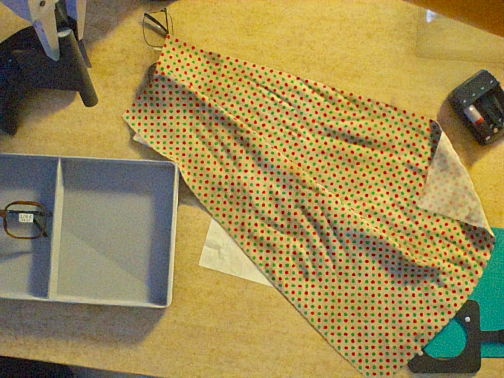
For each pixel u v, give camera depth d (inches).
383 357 30.07
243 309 30.47
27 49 29.89
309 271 30.44
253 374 30.23
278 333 30.34
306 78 31.18
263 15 31.47
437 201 30.48
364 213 30.57
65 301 29.56
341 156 30.80
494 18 11.41
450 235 30.37
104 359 30.49
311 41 31.31
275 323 30.38
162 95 30.67
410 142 30.76
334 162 30.79
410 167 30.68
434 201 30.49
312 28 31.35
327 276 30.39
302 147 30.89
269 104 31.09
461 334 30.07
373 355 30.09
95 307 30.68
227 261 30.64
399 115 30.87
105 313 30.64
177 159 30.48
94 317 30.65
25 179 31.11
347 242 30.43
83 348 30.55
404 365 30.06
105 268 30.68
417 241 30.39
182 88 30.52
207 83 31.25
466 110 29.85
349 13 31.36
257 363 30.27
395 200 30.58
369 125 30.87
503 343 29.98
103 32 31.65
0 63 29.90
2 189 31.11
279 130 30.98
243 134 30.71
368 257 30.41
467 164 30.65
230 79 31.24
